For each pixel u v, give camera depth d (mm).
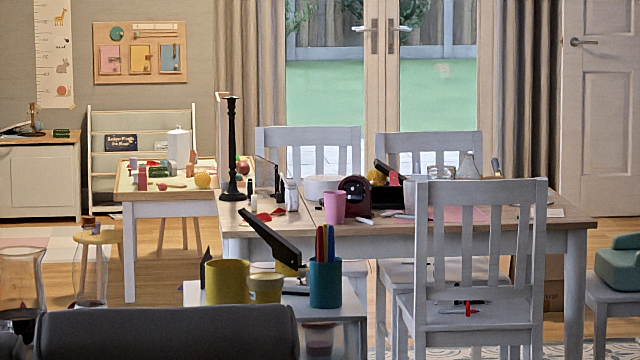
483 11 10043
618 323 7007
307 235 5204
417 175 5672
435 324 5179
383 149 6135
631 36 9214
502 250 5329
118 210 9531
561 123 9274
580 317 5375
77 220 9346
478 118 10157
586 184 9331
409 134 6159
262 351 3328
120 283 7828
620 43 9215
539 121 9863
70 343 3303
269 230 3770
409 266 6018
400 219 5341
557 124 9835
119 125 9686
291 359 3344
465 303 5420
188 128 9727
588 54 9211
